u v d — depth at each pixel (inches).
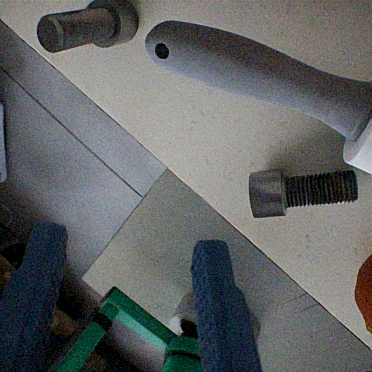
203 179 8.97
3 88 57.63
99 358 110.02
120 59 7.93
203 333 3.58
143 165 52.57
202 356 3.57
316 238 8.38
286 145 7.32
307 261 8.96
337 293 9.13
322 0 5.29
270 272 15.04
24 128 61.45
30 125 60.03
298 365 18.72
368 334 9.53
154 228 16.92
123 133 50.58
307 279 9.35
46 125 57.82
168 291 19.88
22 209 81.30
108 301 16.82
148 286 20.60
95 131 53.03
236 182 8.54
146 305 22.29
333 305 9.48
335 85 4.96
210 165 8.60
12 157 69.53
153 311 22.36
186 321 17.50
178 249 17.04
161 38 5.73
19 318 2.78
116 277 21.84
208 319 3.56
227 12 6.18
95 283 23.95
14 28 8.81
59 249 3.77
